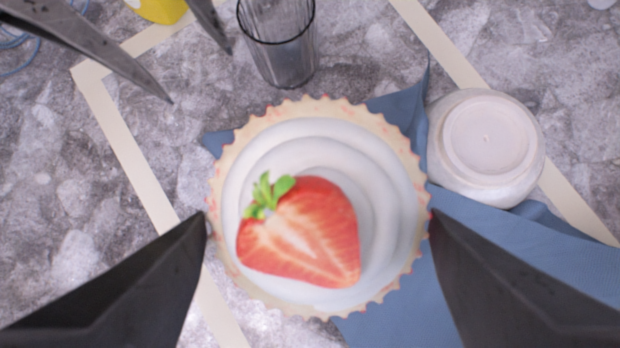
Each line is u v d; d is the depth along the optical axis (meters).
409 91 0.403
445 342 0.338
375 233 0.105
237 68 0.429
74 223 0.408
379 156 0.112
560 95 0.394
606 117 0.386
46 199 0.416
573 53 0.402
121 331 0.082
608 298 0.322
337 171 0.100
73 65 0.446
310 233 0.088
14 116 0.439
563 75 0.398
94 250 0.400
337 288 0.102
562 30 0.408
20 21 0.145
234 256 0.111
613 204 0.369
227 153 0.124
